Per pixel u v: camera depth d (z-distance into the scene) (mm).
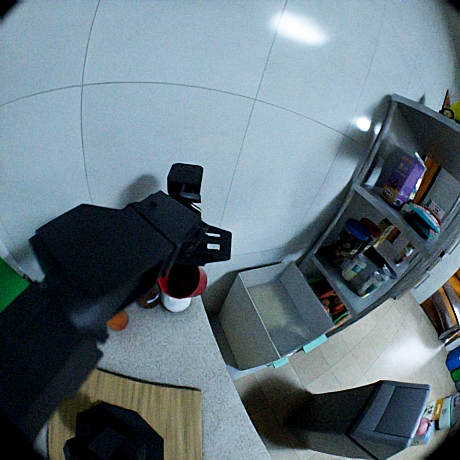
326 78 289
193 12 147
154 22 141
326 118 363
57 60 109
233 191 418
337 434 300
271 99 298
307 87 297
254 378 913
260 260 679
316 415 539
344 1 143
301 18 183
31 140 162
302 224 623
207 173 363
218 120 297
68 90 153
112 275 73
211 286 682
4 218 192
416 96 387
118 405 196
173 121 269
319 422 457
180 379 311
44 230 62
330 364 1031
